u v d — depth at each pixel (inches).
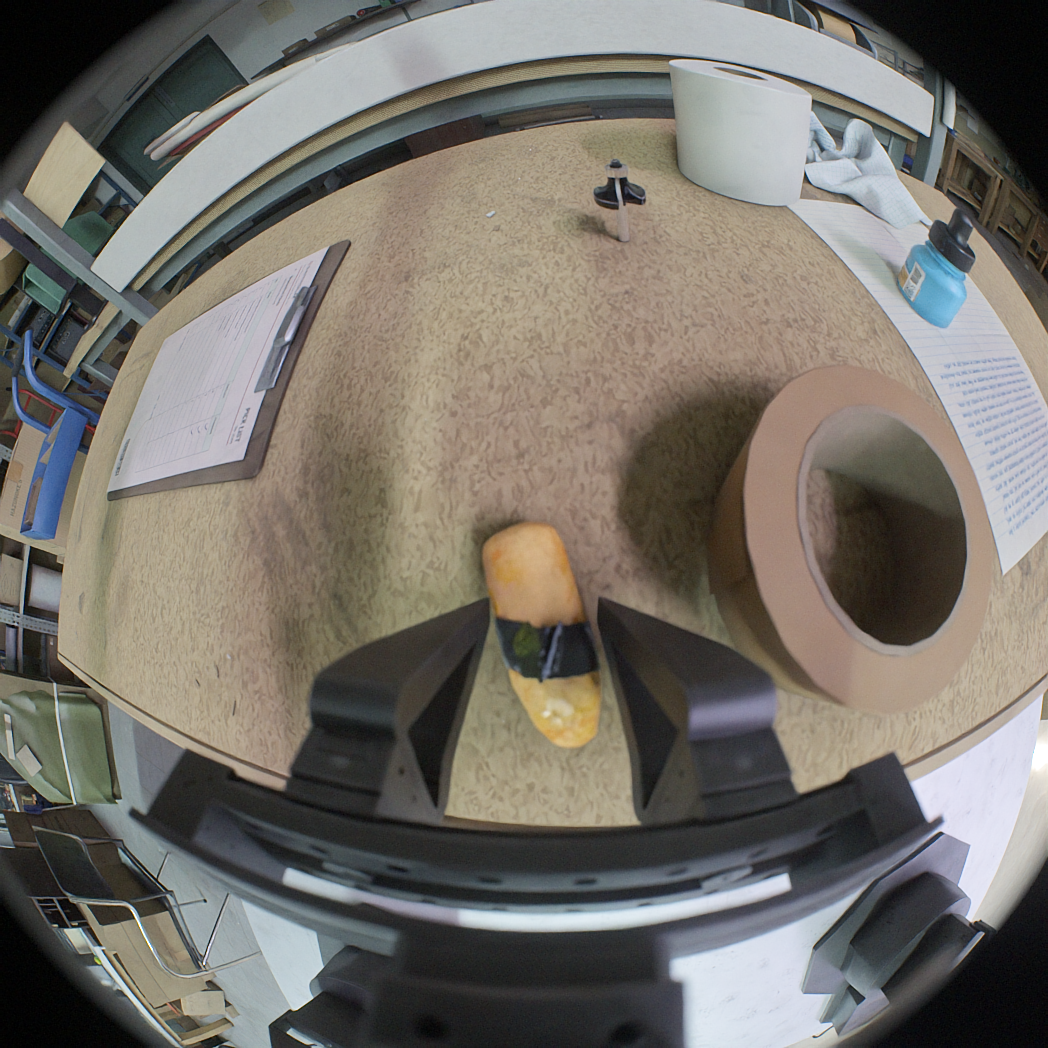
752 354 6.32
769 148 5.27
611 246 7.84
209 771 2.20
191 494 9.46
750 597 3.95
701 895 2.16
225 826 1.99
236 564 8.16
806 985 3.99
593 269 7.74
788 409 4.02
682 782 2.46
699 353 6.60
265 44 26.32
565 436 6.83
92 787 39.83
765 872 2.03
